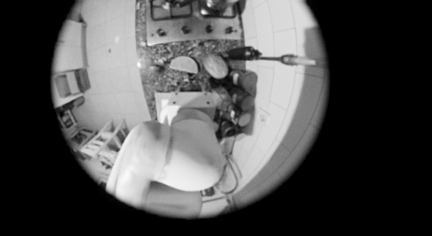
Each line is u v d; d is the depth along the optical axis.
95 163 0.906
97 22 1.001
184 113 0.135
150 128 0.083
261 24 0.297
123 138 1.594
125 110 1.434
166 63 0.442
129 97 1.385
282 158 0.187
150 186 0.063
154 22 0.383
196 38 0.420
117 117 1.456
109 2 0.942
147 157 0.059
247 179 0.362
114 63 1.229
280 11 0.183
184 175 0.057
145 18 0.377
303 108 0.155
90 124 1.452
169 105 0.161
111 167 0.889
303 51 0.147
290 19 0.158
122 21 1.085
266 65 0.324
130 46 1.203
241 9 0.393
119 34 1.131
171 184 0.056
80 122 1.415
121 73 1.281
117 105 1.400
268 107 0.322
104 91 1.313
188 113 0.133
